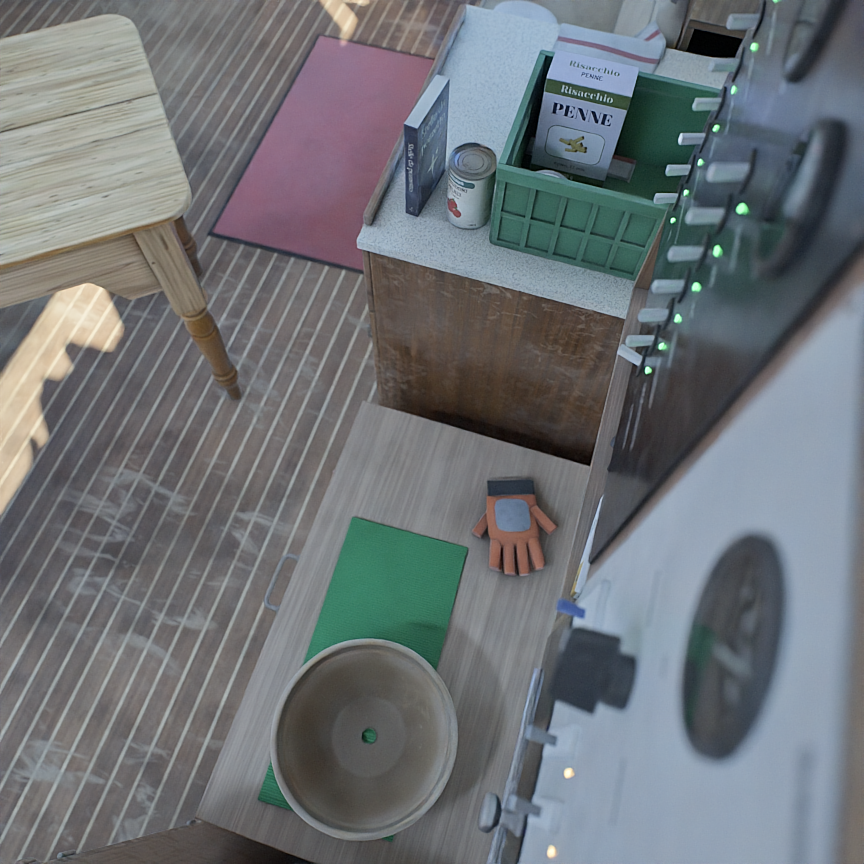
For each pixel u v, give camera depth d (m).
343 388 1.994
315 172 2.331
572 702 0.345
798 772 0.167
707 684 0.240
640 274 0.864
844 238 0.235
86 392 1.979
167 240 1.355
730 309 0.358
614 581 0.449
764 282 0.312
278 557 1.786
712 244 0.452
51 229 1.247
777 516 0.223
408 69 2.547
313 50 2.584
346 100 2.476
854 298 0.213
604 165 1.129
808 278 0.258
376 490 1.378
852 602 0.169
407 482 1.386
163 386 1.990
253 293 2.129
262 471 1.885
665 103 1.093
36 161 1.314
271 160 2.351
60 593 1.741
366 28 2.647
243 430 1.935
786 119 0.357
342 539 1.335
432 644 1.252
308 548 1.327
